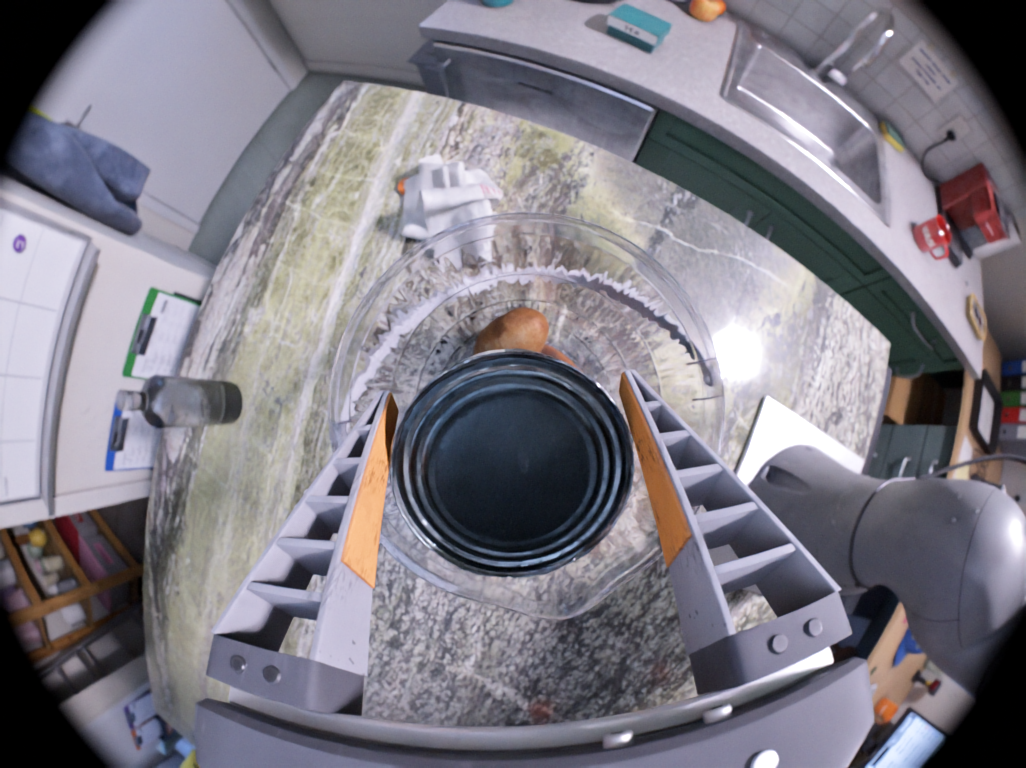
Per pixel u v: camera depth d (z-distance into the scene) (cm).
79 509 45.3
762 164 58.9
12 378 24.2
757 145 55.6
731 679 5.3
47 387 34.0
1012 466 60.4
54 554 84.6
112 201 47.7
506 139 55.5
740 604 51.2
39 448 32.8
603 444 12.8
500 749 5.2
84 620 81.3
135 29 44.3
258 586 7.3
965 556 13.1
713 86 56.5
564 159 55.3
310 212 55.1
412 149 55.5
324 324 54.0
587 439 12.8
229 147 139.3
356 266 54.5
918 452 89.9
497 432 12.7
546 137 55.5
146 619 50.8
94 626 85.2
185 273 66.4
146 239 84.5
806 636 5.3
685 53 57.0
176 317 67.8
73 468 44.1
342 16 106.6
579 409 12.6
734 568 7.1
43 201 25.6
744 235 54.5
